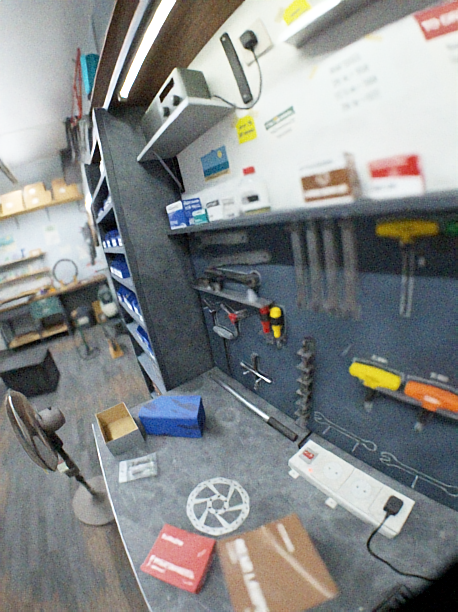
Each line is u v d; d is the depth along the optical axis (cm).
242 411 66.2
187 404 64.4
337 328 38.2
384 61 17.1
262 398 67.8
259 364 65.5
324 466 34.7
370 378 29.6
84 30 132.8
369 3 13.3
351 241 31.6
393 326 27.1
